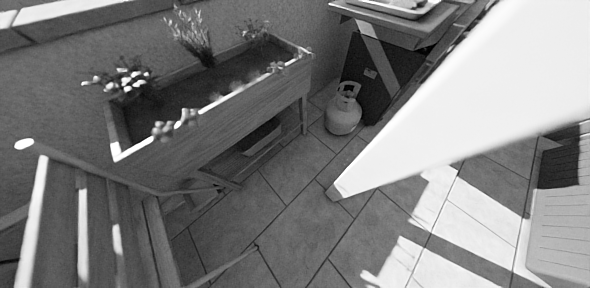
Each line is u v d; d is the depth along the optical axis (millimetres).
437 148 178
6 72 355
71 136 498
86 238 305
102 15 392
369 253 810
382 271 768
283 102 701
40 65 380
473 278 742
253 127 658
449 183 1002
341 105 997
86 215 330
